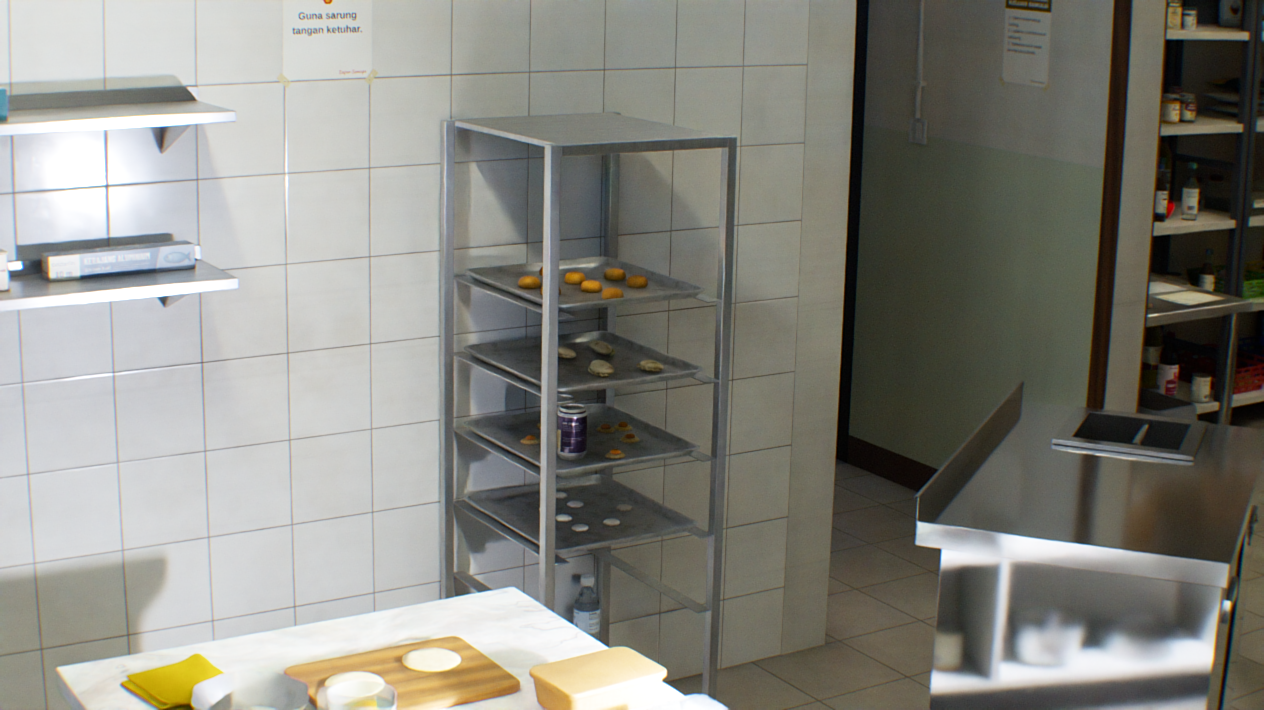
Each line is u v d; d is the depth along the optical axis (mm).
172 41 3803
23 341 3762
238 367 4036
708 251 4644
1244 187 7085
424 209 4200
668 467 4716
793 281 4808
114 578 3976
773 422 4868
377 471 4274
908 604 5441
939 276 6303
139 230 3850
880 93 6463
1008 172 5961
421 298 4243
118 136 3783
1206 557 3325
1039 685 3491
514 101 4266
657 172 4515
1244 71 6960
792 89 4680
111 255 3718
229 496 4086
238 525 4112
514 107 4269
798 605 5050
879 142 6497
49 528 3873
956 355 6270
